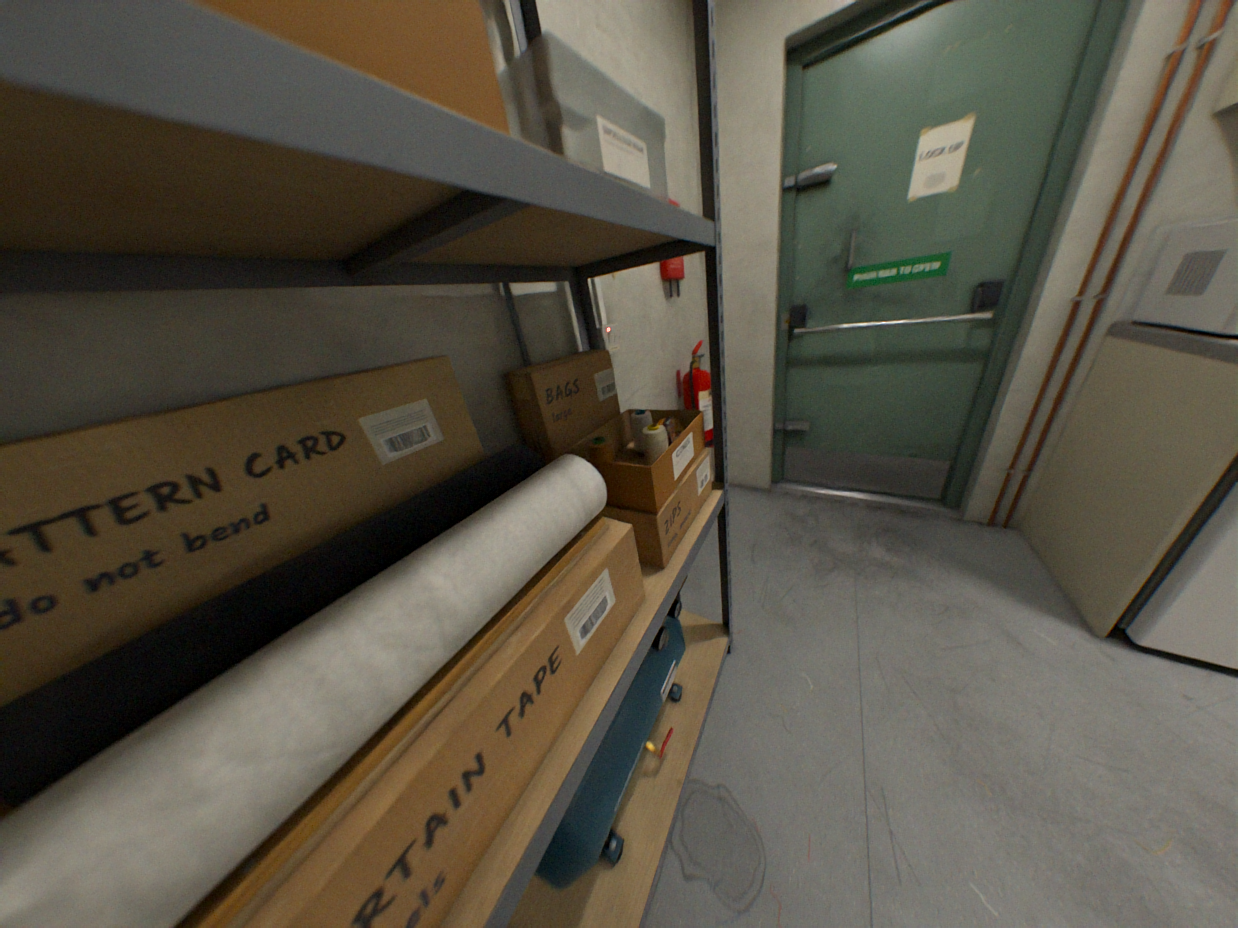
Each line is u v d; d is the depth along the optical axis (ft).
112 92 0.349
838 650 3.604
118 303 1.077
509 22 2.160
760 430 6.211
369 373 1.374
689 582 4.774
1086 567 3.564
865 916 2.093
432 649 0.894
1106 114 3.094
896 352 4.965
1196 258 2.867
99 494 0.884
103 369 1.065
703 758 2.928
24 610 0.812
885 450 5.614
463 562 1.008
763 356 5.608
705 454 2.562
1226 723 2.650
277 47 0.444
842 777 2.688
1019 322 4.133
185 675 0.786
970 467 5.032
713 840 2.478
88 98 0.338
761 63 4.112
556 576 1.342
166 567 0.985
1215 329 2.666
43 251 0.908
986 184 3.861
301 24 0.535
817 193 4.649
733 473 6.932
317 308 1.491
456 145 0.655
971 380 4.669
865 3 3.607
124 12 0.350
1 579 0.786
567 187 0.922
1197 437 2.641
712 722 3.165
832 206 4.628
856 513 5.617
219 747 0.615
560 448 2.290
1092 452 3.649
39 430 0.987
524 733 1.131
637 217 1.245
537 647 1.149
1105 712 2.818
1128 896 2.025
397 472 1.504
